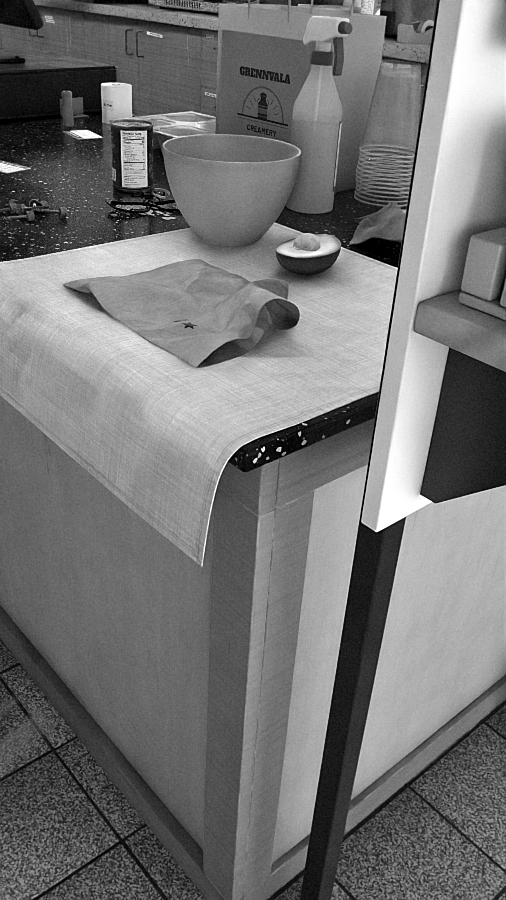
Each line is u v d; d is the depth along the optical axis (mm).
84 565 1097
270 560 736
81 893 1095
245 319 787
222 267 991
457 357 559
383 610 722
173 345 771
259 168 966
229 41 1317
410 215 494
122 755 1224
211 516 793
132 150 1242
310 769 1032
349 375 752
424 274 506
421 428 588
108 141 1615
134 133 1229
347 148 1322
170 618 940
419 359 545
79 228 1103
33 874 1114
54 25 4013
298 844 1114
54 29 4024
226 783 922
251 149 1112
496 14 443
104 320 827
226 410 675
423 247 495
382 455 581
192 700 966
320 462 719
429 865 1157
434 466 608
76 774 1256
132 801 1204
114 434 734
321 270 966
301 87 1241
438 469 606
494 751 1335
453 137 465
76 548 1100
